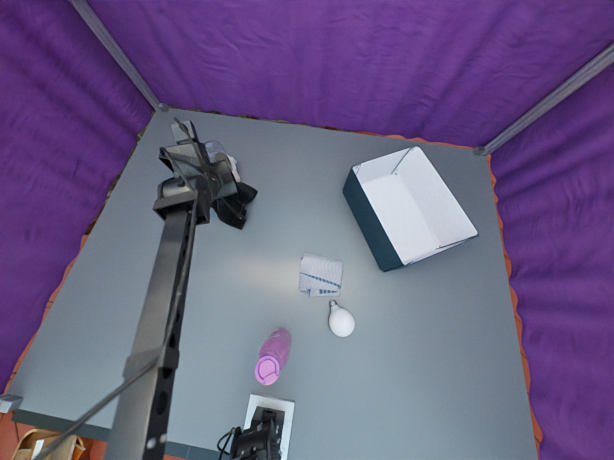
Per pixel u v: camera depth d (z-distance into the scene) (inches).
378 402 23.53
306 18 23.10
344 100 31.63
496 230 30.91
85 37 25.88
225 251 29.19
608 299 19.31
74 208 27.68
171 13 24.69
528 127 29.56
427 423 22.94
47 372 23.97
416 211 31.67
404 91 28.67
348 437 22.43
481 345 25.66
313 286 27.34
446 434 22.63
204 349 25.05
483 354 25.33
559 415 20.96
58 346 24.89
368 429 22.69
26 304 24.46
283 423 20.71
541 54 22.48
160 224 30.40
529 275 26.09
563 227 23.32
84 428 22.39
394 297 27.44
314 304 27.00
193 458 21.71
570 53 21.99
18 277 23.14
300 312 26.64
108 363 24.39
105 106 29.79
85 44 25.88
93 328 25.62
